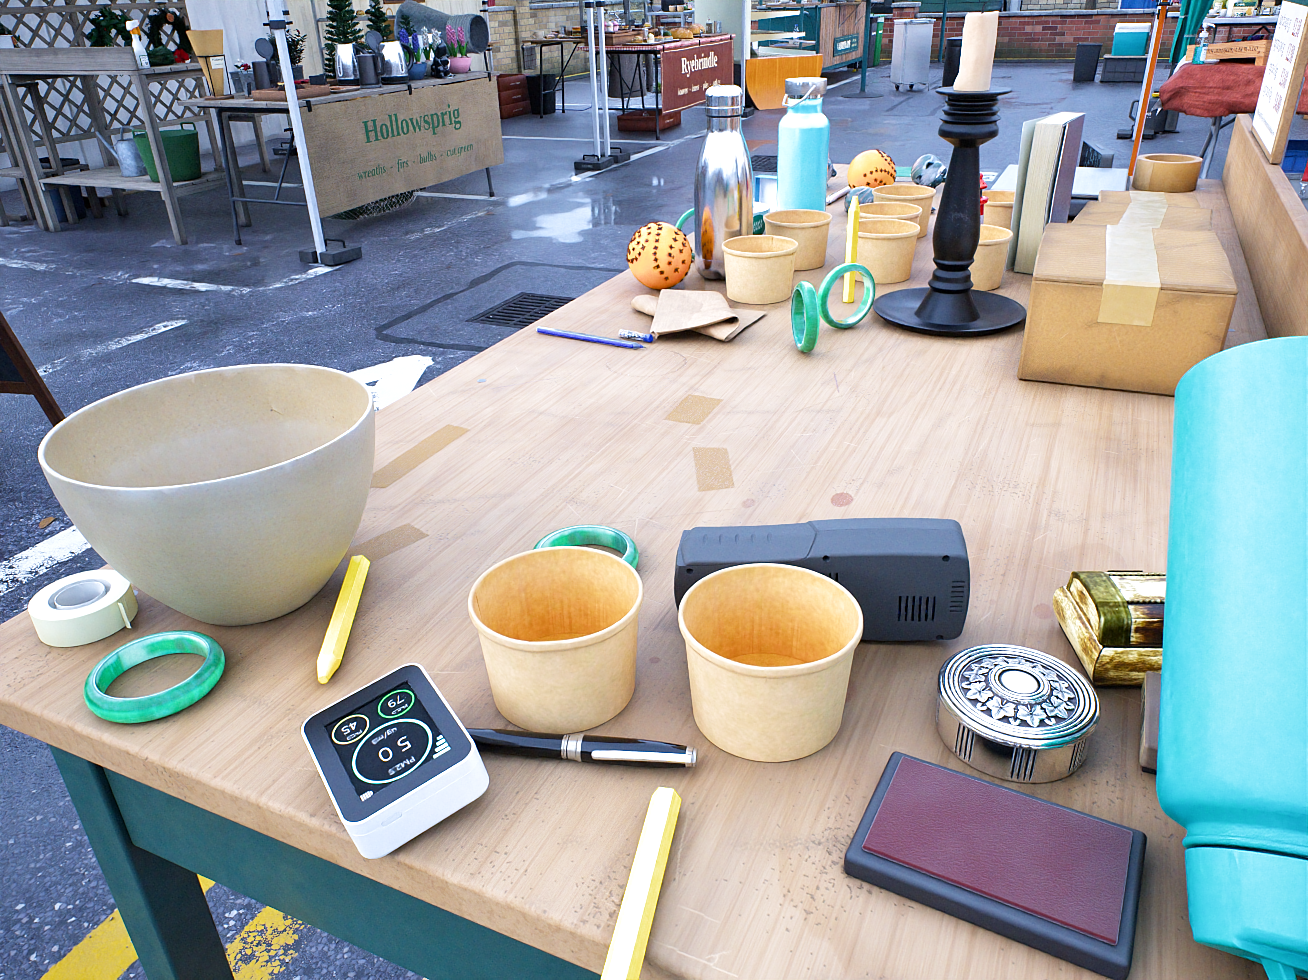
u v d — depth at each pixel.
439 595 0.602
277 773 0.468
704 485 0.723
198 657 0.553
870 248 1.166
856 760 0.463
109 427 0.594
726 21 9.948
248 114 7.211
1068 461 0.739
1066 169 1.179
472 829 0.433
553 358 0.982
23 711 0.522
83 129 6.437
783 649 0.525
